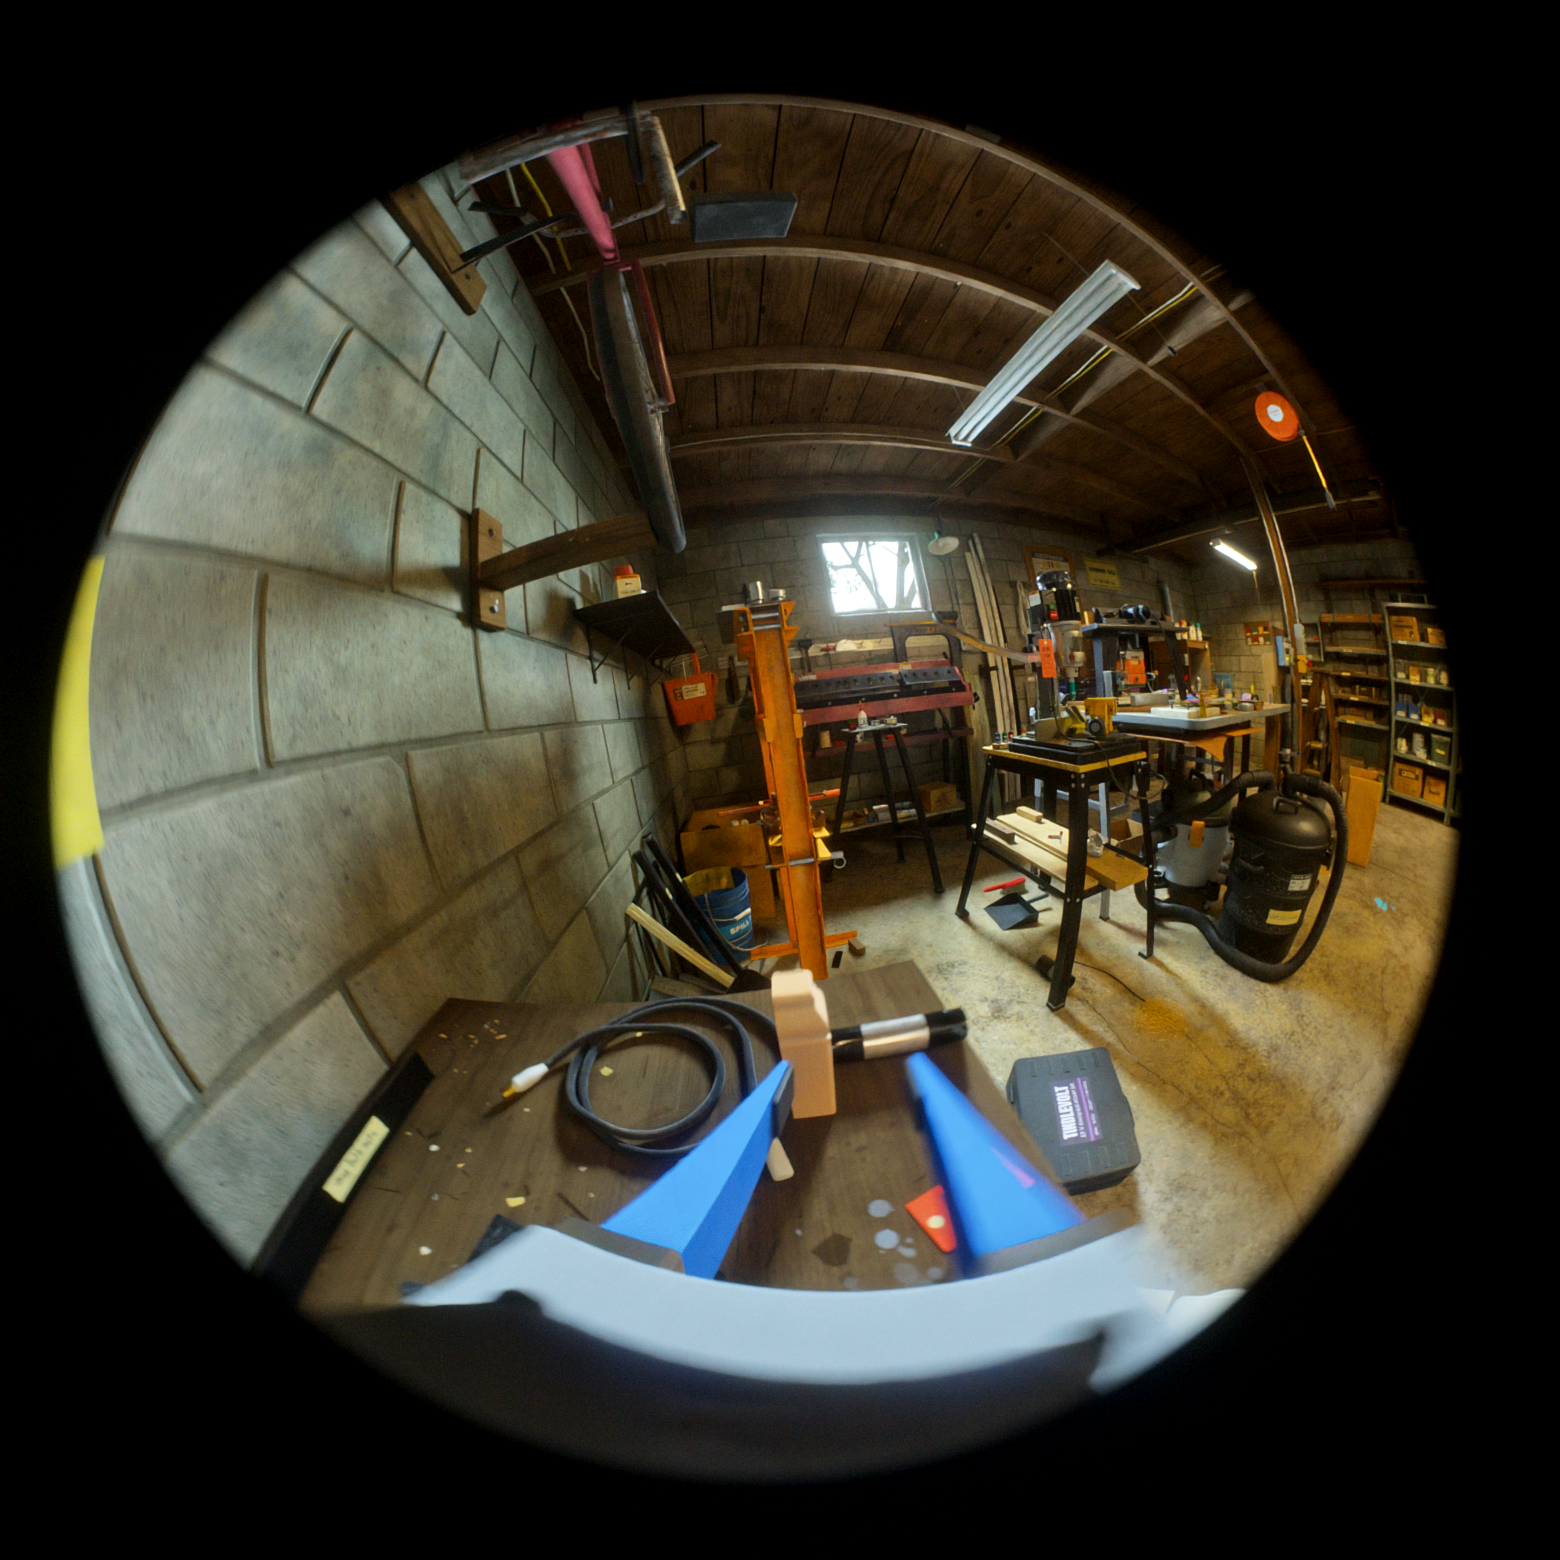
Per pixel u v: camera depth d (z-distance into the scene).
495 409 0.473
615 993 0.883
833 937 1.708
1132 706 1.158
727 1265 0.106
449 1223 0.095
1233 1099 0.278
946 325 0.744
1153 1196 0.228
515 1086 0.229
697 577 2.581
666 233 0.334
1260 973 0.517
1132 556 2.227
